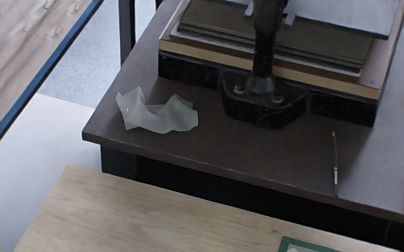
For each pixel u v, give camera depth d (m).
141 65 1.806
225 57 1.708
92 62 3.050
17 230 2.224
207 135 1.670
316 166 1.622
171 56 1.736
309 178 1.601
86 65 3.038
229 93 1.674
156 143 1.651
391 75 1.808
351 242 1.527
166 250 1.503
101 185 1.602
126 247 1.505
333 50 1.668
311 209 1.667
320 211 1.663
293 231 1.540
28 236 1.515
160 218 1.552
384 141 1.673
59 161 2.395
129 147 1.654
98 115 1.699
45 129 2.479
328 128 1.693
